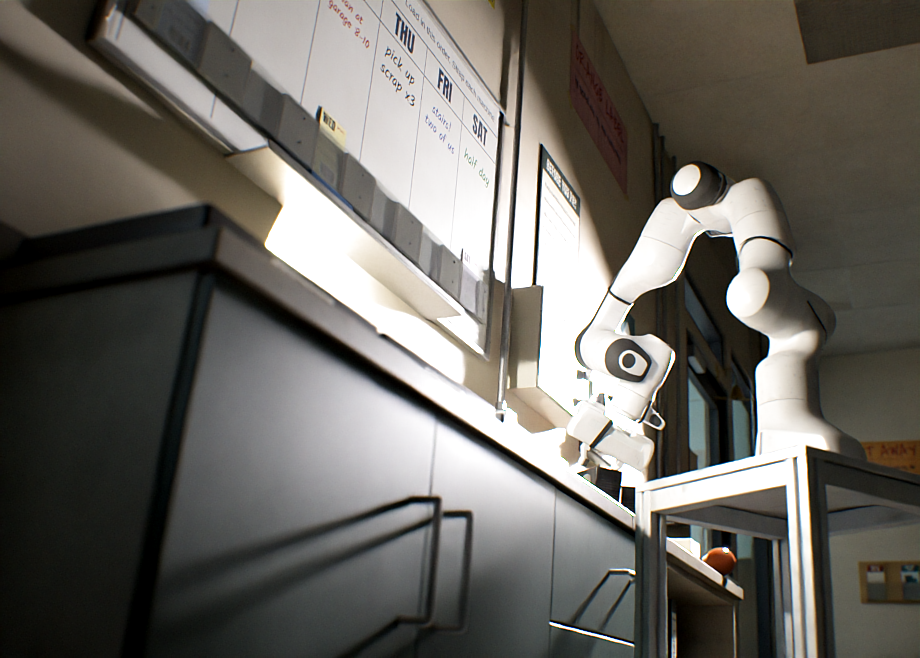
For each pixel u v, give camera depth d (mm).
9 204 955
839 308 5432
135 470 697
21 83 983
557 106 2691
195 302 742
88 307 798
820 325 1652
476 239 2024
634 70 3536
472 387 1952
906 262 4825
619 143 3295
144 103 1154
